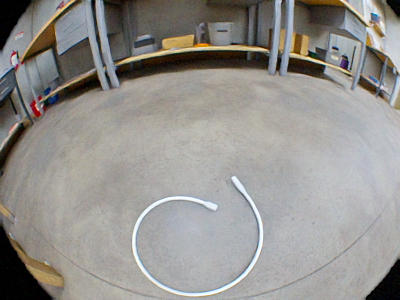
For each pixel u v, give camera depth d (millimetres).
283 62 820
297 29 1051
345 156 313
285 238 189
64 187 254
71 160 338
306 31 1045
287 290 104
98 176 301
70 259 106
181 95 634
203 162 340
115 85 845
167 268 159
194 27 1096
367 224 132
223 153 360
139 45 879
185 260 174
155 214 240
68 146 395
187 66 1102
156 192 279
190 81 781
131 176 308
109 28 737
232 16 1022
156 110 541
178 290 127
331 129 420
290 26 620
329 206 214
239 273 152
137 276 137
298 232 192
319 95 668
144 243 192
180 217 238
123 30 940
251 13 942
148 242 195
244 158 344
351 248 113
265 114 493
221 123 456
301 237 182
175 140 402
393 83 750
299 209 228
